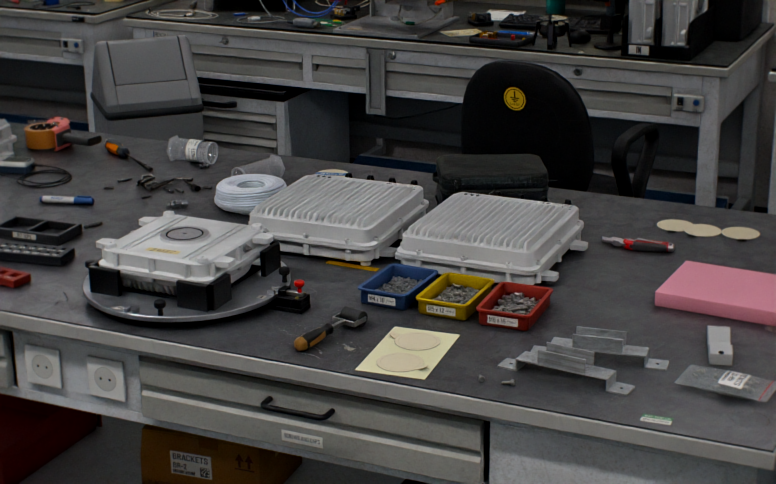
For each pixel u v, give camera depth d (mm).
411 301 2899
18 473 3592
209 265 2818
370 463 2661
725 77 4916
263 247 2984
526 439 2529
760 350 2683
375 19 5679
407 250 3054
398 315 2858
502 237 2985
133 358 2840
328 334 2741
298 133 5804
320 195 3261
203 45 5756
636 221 3385
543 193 3422
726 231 3309
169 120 5378
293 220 3151
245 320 2840
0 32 6140
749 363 2629
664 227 3339
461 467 2582
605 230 3327
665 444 2382
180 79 5400
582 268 3096
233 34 5657
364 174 3758
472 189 3401
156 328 2806
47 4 6094
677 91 5014
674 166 5876
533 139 4593
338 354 2683
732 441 2344
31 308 2908
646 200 3533
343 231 3110
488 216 3110
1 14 6091
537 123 4565
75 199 3531
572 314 2855
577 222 3200
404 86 5441
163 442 3525
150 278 2854
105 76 5330
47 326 2860
